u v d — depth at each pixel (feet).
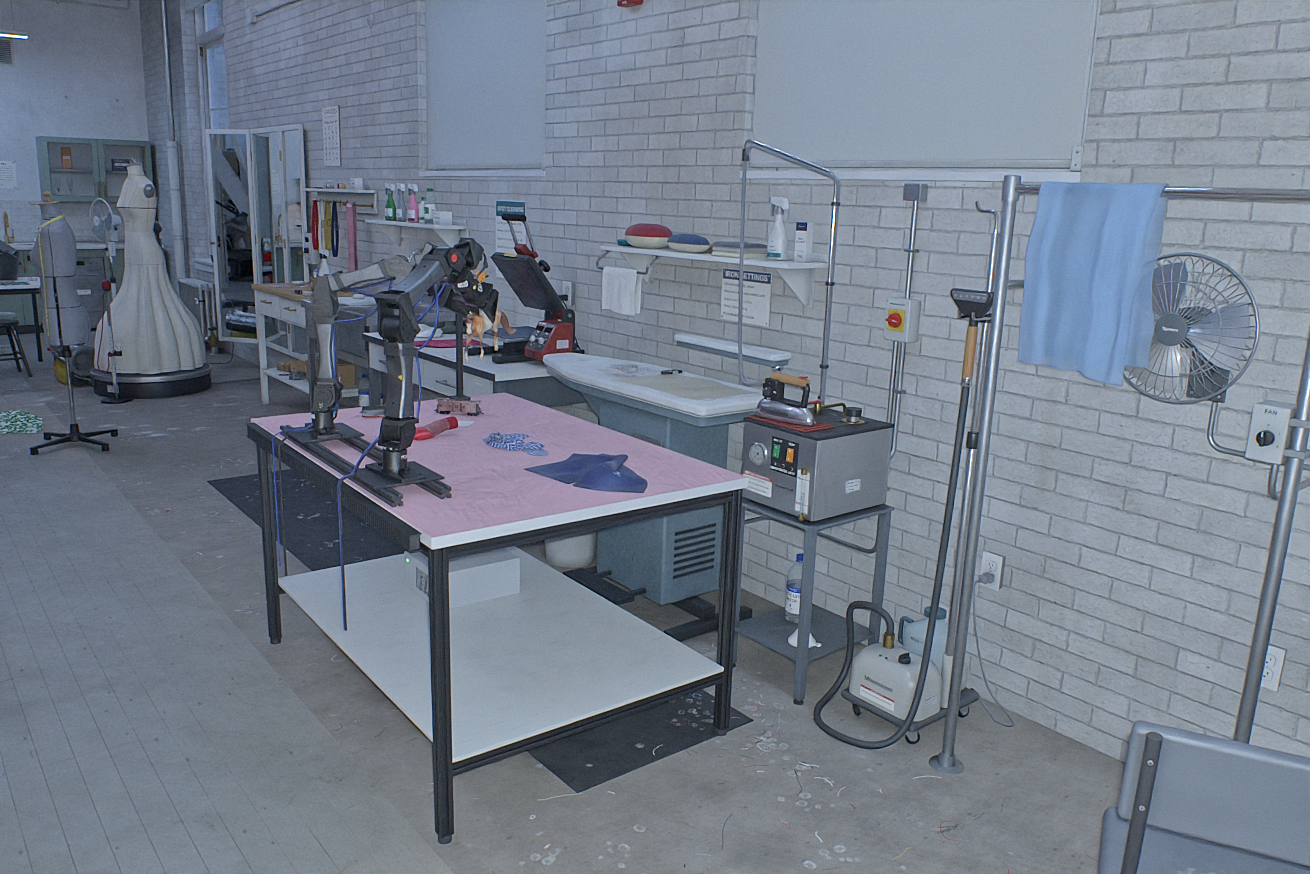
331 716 9.845
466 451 9.750
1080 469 9.484
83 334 18.907
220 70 32.264
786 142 12.119
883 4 10.770
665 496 8.598
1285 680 8.253
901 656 9.704
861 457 10.288
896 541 11.341
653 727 9.837
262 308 22.988
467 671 9.285
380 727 9.679
